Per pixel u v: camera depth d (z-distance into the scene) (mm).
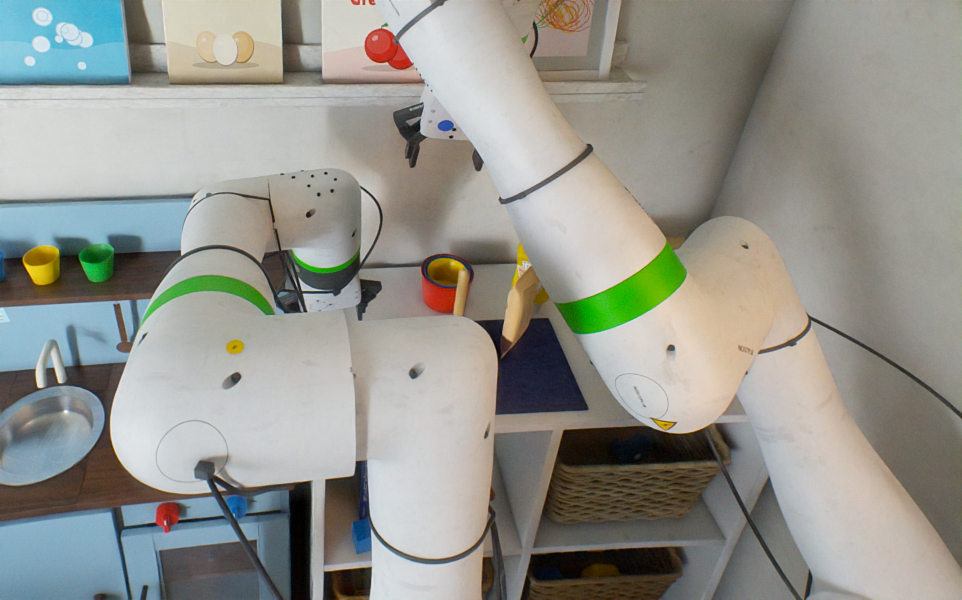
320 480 1149
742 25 1223
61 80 1077
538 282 1274
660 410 673
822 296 1166
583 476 1265
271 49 1098
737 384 685
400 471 566
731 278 736
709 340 669
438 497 565
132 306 1369
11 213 1228
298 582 1639
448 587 598
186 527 1270
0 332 1365
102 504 1210
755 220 1314
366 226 1366
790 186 1225
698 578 1470
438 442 550
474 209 1373
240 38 1087
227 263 683
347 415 523
